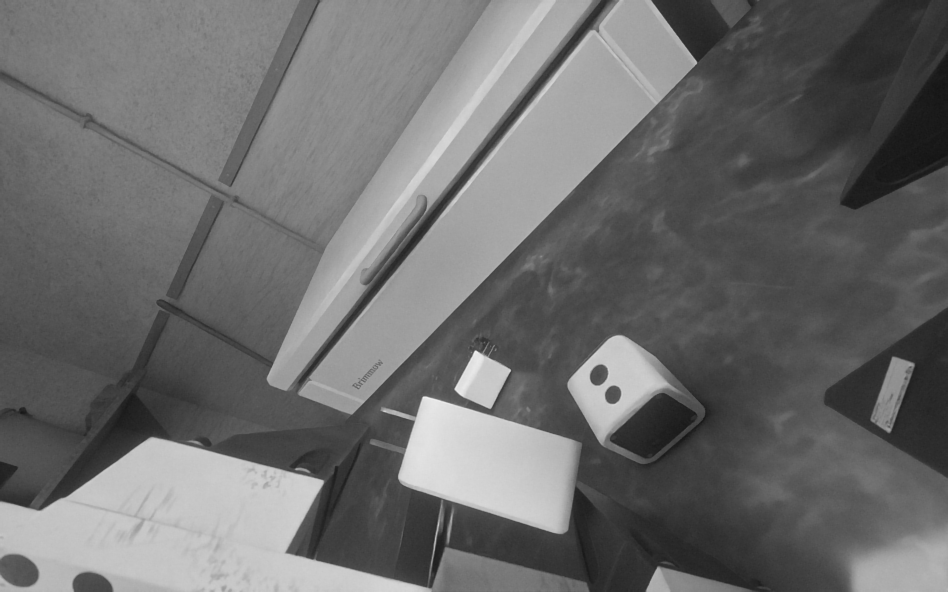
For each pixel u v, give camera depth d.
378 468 0.557
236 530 0.075
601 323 0.349
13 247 1.377
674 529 0.225
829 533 0.176
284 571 0.070
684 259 0.311
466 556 0.072
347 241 0.926
